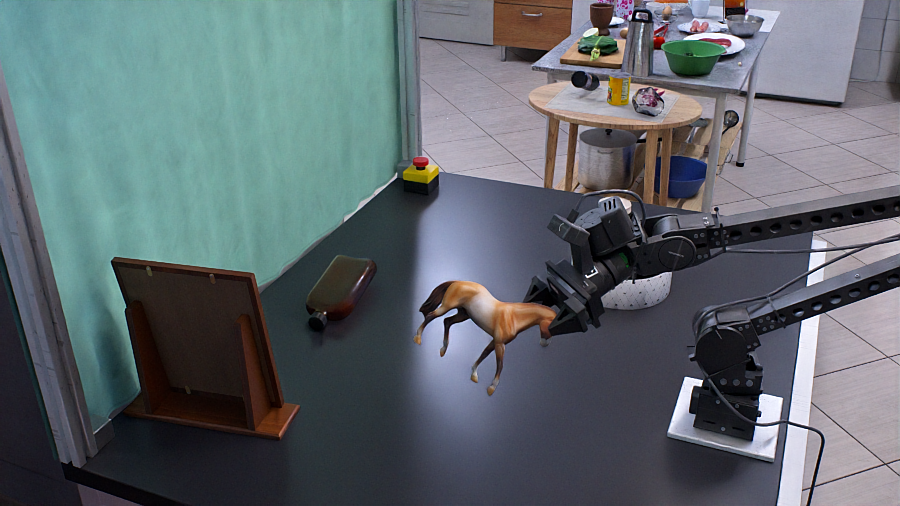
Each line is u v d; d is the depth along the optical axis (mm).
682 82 3310
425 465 1343
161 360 1452
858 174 4489
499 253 1938
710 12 4273
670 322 1685
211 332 1380
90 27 1275
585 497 1279
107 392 1449
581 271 1285
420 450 1373
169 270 1318
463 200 2184
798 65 5337
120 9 1326
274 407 1455
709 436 1378
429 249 1959
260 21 1656
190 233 1570
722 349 1321
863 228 3956
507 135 5041
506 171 4580
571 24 5973
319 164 1946
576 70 3462
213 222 1641
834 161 4643
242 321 1318
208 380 1454
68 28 1243
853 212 1254
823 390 2921
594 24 3897
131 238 1434
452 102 5567
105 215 1374
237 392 1455
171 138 1479
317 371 1560
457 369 1560
